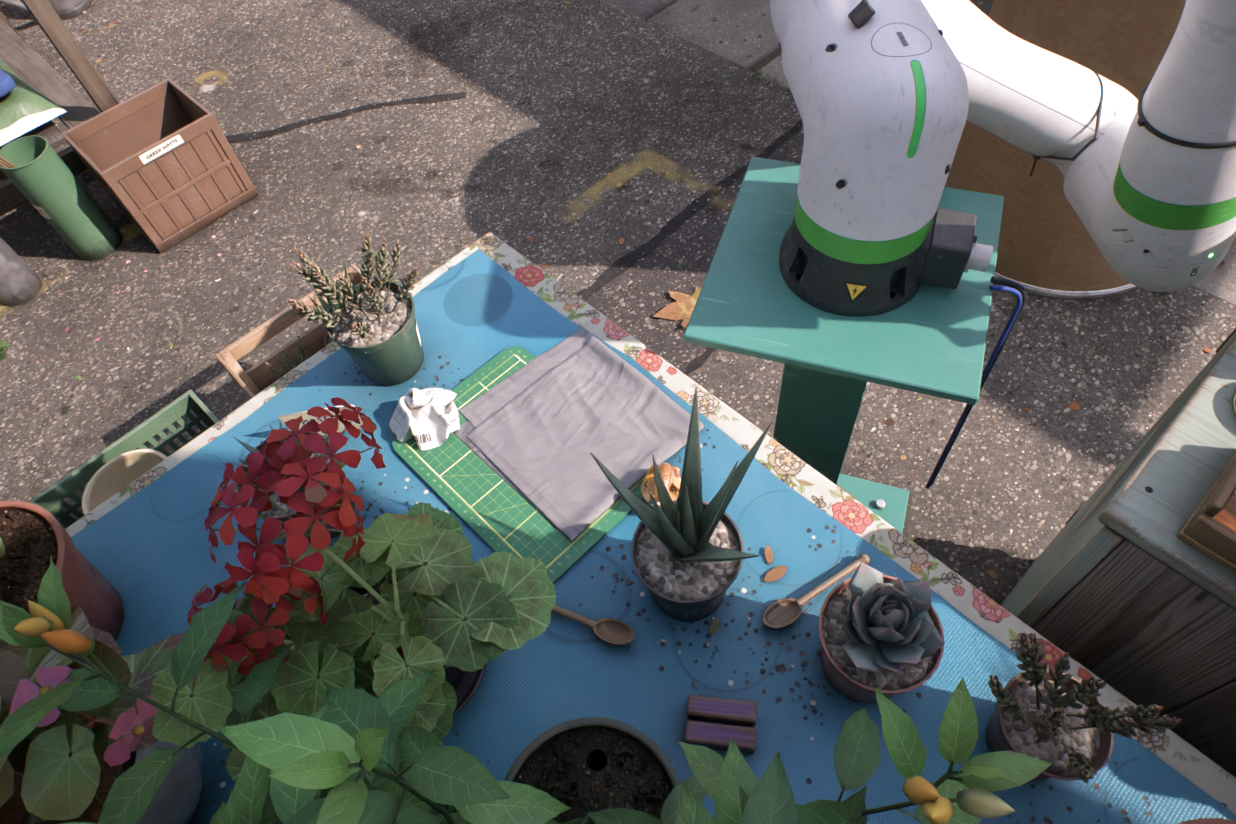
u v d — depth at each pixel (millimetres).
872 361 786
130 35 2714
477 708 660
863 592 584
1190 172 742
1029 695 576
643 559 640
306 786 234
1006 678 643
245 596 447
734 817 344
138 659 491
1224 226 793
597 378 831
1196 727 686
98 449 1761
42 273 2089
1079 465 1569
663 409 804
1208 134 710
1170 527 591
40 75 2212
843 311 815
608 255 1976
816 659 663
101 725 418
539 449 785
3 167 1854
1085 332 1744
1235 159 722
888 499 1544
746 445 782
